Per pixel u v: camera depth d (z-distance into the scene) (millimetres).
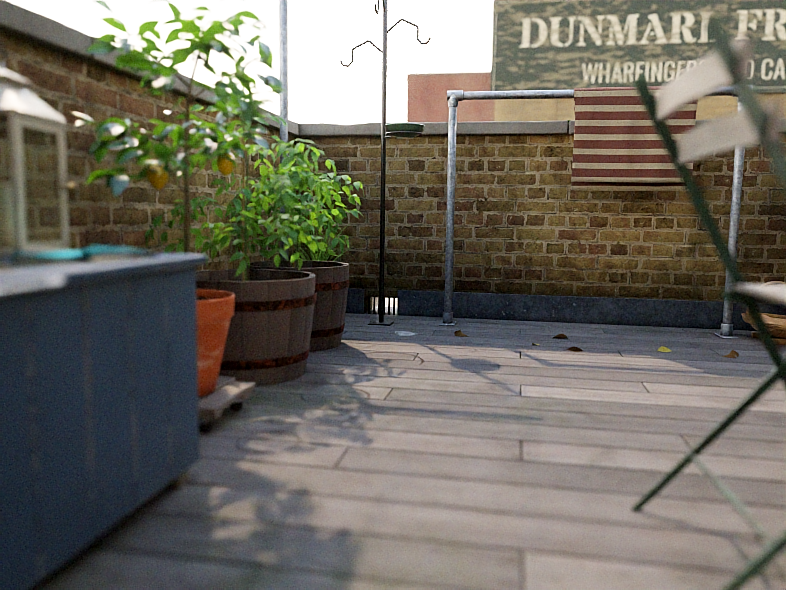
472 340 3088
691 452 1287
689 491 1411
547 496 1374
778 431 1822
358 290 3860
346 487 1404
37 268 990
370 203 3796
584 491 1402
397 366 2534
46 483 964
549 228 3632
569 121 3517
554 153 3582
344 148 3791
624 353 2844
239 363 2170
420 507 1313
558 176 3592
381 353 2767
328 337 2813
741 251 3466
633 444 1699
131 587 1019
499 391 2194
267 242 2265
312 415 1902
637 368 2563
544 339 3142
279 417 1878
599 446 1685
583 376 2420
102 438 1092
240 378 2189
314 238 2368
